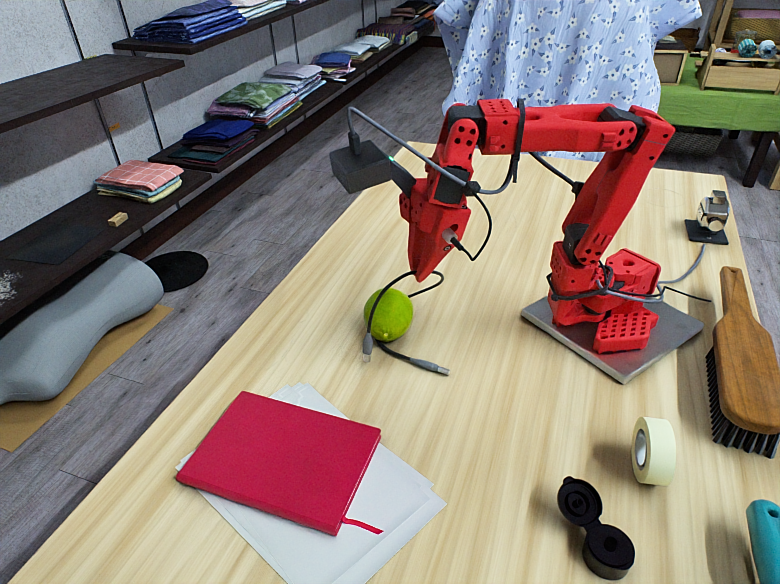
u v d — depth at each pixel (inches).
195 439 20.82
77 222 73.36
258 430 20.42
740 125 100.78
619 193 19.32
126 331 78.19
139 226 73.18
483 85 52.97
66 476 59.14
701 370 22.84
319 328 25.82
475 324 25.68
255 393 22.62
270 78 113.64
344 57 126.33
